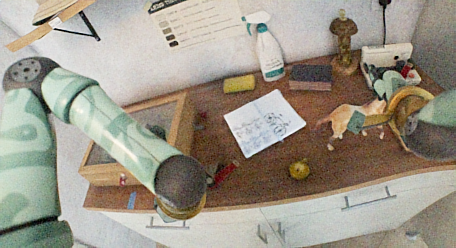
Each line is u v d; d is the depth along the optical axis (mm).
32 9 679
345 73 699
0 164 163
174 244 1068
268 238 884
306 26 733
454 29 544
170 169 216
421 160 434
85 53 832
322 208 623
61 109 208
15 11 688
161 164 230
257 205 543
